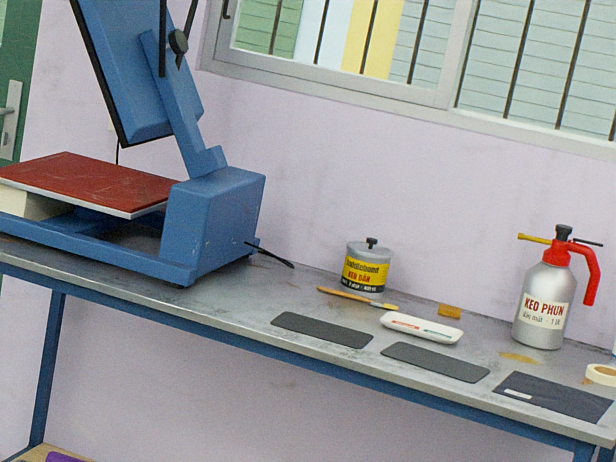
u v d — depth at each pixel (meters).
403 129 3.437
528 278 3.210
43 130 3.919
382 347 3.070
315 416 3.673
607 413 2.873
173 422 3.877
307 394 3.673
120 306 3.251
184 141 3.381
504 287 3.384
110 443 3.985
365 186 3.506
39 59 3.888
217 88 3.651
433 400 2.933
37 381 4.067
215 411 3.809
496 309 3.402
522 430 2.855
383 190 3.486
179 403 3.858
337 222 3.556
